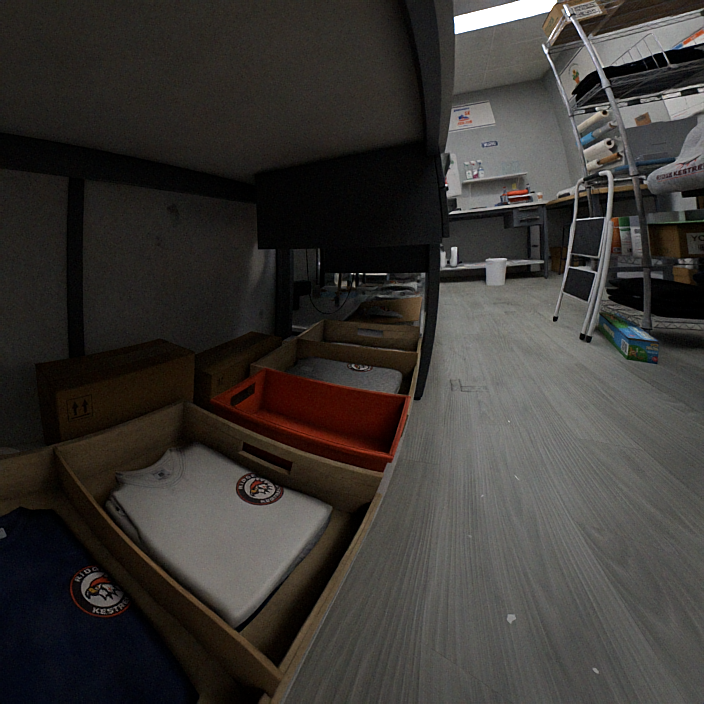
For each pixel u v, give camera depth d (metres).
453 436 0.372
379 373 0.568
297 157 0.695
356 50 0.257
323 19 0.221
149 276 0.822
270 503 0.262
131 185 0.741
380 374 0.562
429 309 0.692
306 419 0.514
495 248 2.093
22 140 0.550
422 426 0.492
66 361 0.528
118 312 0.747
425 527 0.174
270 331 1.225
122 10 0.236
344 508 0.219
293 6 0.213
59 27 0.253
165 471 0.369
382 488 0.235
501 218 2.038
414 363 0.538
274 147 0.628
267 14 0.230
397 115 0.393
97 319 0.707
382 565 0.147
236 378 0.683
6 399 0.533
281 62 0.308
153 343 0.658
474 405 0.435
